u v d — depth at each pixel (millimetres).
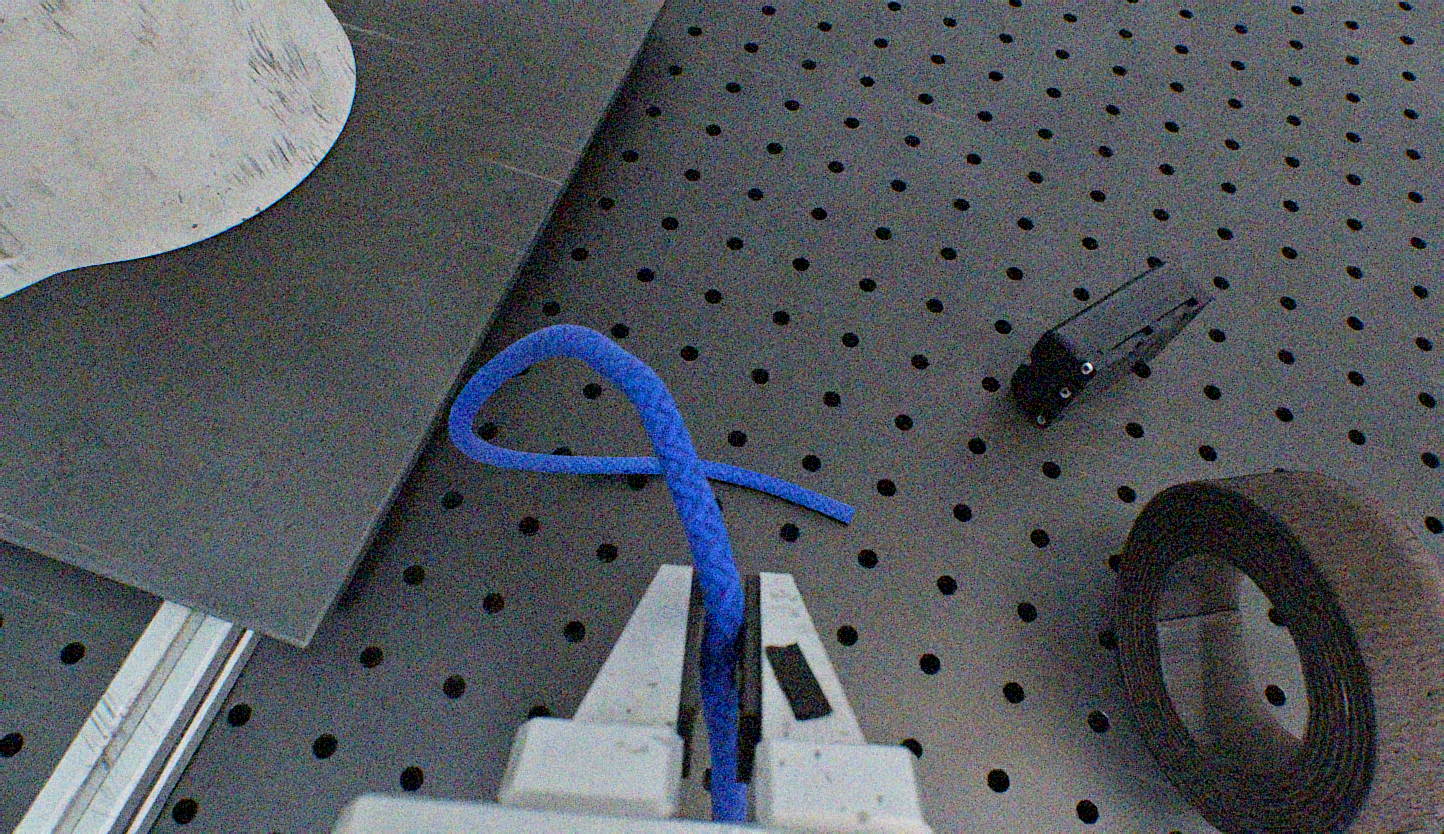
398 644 247
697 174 335
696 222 322
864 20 379
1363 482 294
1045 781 244
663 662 105
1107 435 295
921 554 271
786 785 87
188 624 229
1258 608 271
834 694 102
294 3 271
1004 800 240
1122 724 252
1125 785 245
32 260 254
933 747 245
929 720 249
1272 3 405
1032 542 286
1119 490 290
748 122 347
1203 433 298
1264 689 260
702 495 116
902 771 90
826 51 368
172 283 263
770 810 85
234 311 260
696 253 316
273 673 241
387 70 309
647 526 268
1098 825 239
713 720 122
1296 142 365
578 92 311
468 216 283
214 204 265
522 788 84
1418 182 360
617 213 321
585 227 317
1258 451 297
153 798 218
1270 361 314
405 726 237
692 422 285
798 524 272
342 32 309
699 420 286
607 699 99
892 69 366
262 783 228
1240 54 388
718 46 365
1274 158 360
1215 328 319
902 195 336
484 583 256
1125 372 296
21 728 230
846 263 319
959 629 261
